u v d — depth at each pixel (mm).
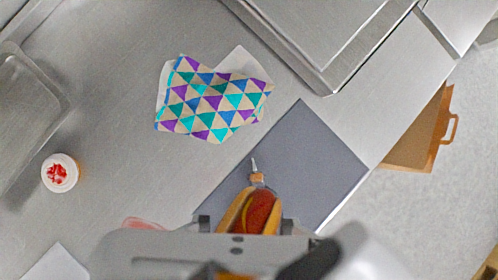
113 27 560
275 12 497
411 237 1603
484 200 1664
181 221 583
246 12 528
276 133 600
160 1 570
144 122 571
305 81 586
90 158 560
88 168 560
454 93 1622
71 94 553
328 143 613
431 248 1622
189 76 570
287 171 604
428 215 1613
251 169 595
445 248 1634
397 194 1585
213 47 584
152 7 568
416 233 1606
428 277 1625
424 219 1611
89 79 557
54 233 553
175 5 573
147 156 573
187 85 558
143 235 225
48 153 549
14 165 539
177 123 560
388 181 1577
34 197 547
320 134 611
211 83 574
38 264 541
